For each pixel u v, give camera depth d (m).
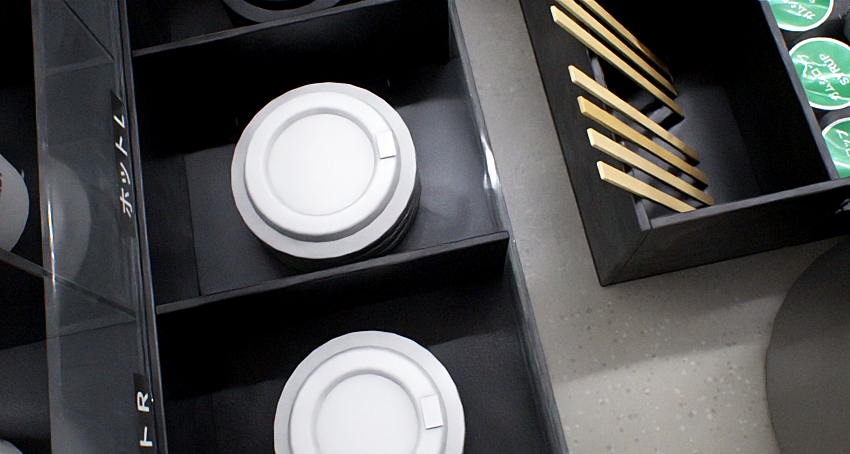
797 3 0.365
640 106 0.380
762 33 0.330
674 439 0.337
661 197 0.291
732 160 0.368
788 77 0.317
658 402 0.342
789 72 0.316
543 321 0.357
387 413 0.304
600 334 0.353
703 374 0.345
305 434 0.300
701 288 0.356
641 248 0.298
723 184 0.365
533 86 0.394
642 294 0.357
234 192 0.342
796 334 0.312
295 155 0.341
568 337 0.354
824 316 0.289
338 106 0.343
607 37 0.311
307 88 0.355
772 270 0.357
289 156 0.341
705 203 0.347
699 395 0.342
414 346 0.315
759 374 0.343
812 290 0.314
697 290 0.356
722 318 0.352
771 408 0.331
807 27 0.360
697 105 0.378
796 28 0.361
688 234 0.292
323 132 0.344
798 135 0.318
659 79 0.360
